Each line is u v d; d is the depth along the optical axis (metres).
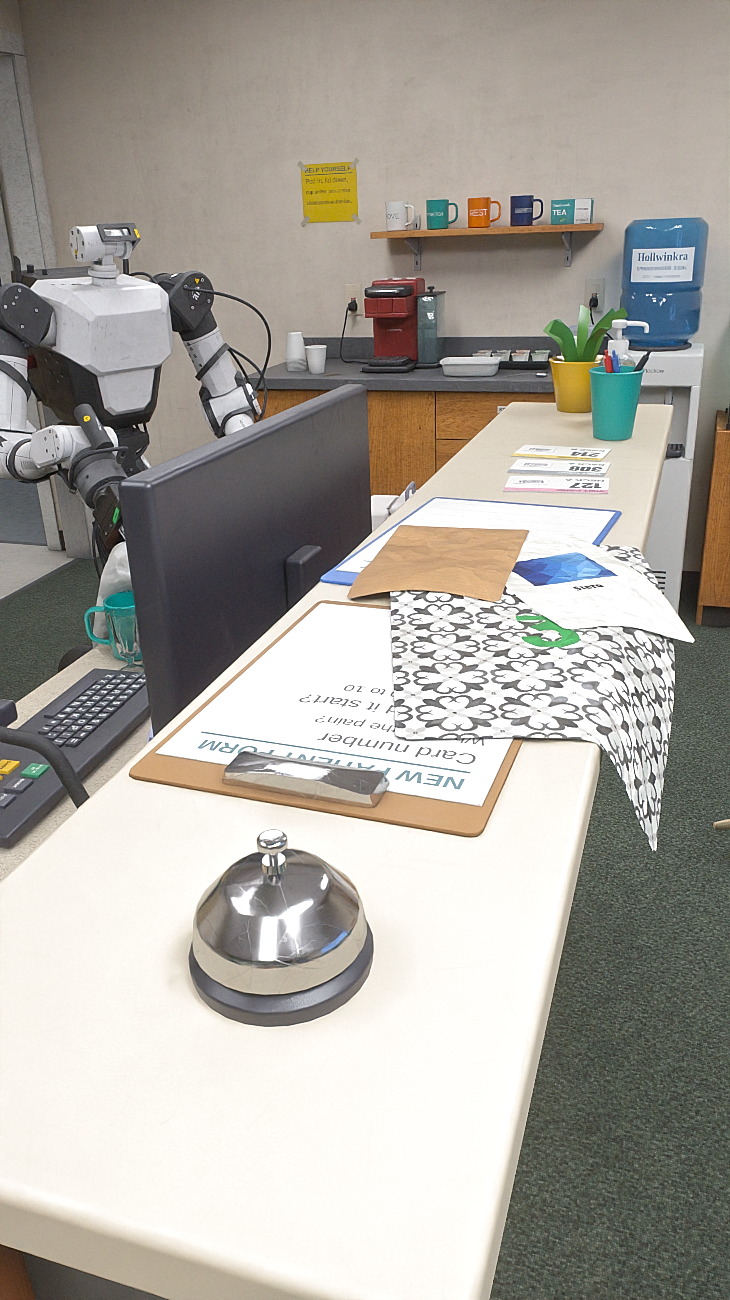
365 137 3.552
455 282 3.654
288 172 3.685
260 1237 0.329
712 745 2.757
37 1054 0.406
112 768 1.270
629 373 1.412
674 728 2.856
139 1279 0.341
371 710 0.672
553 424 1.595
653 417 1.618
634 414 1.455
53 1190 0.348
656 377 3.243
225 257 3.891
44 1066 0.400
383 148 3.548
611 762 2.692
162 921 0.481
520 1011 0.418
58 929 0.479
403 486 3.479
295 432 1.081
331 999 0.418
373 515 1.788
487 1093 0.379
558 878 0.501
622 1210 1.481
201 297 2.194
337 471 1.210
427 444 3.391
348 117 3.543
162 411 4.249
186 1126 0.371
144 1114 0.376
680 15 3.116
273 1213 0.337
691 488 3.682
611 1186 1.518
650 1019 1.829
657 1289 1.370
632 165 3.322
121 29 3.670
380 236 3.480
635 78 3.221
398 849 0.529
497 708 0.664
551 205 3.322
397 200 3.603
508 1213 1.483
